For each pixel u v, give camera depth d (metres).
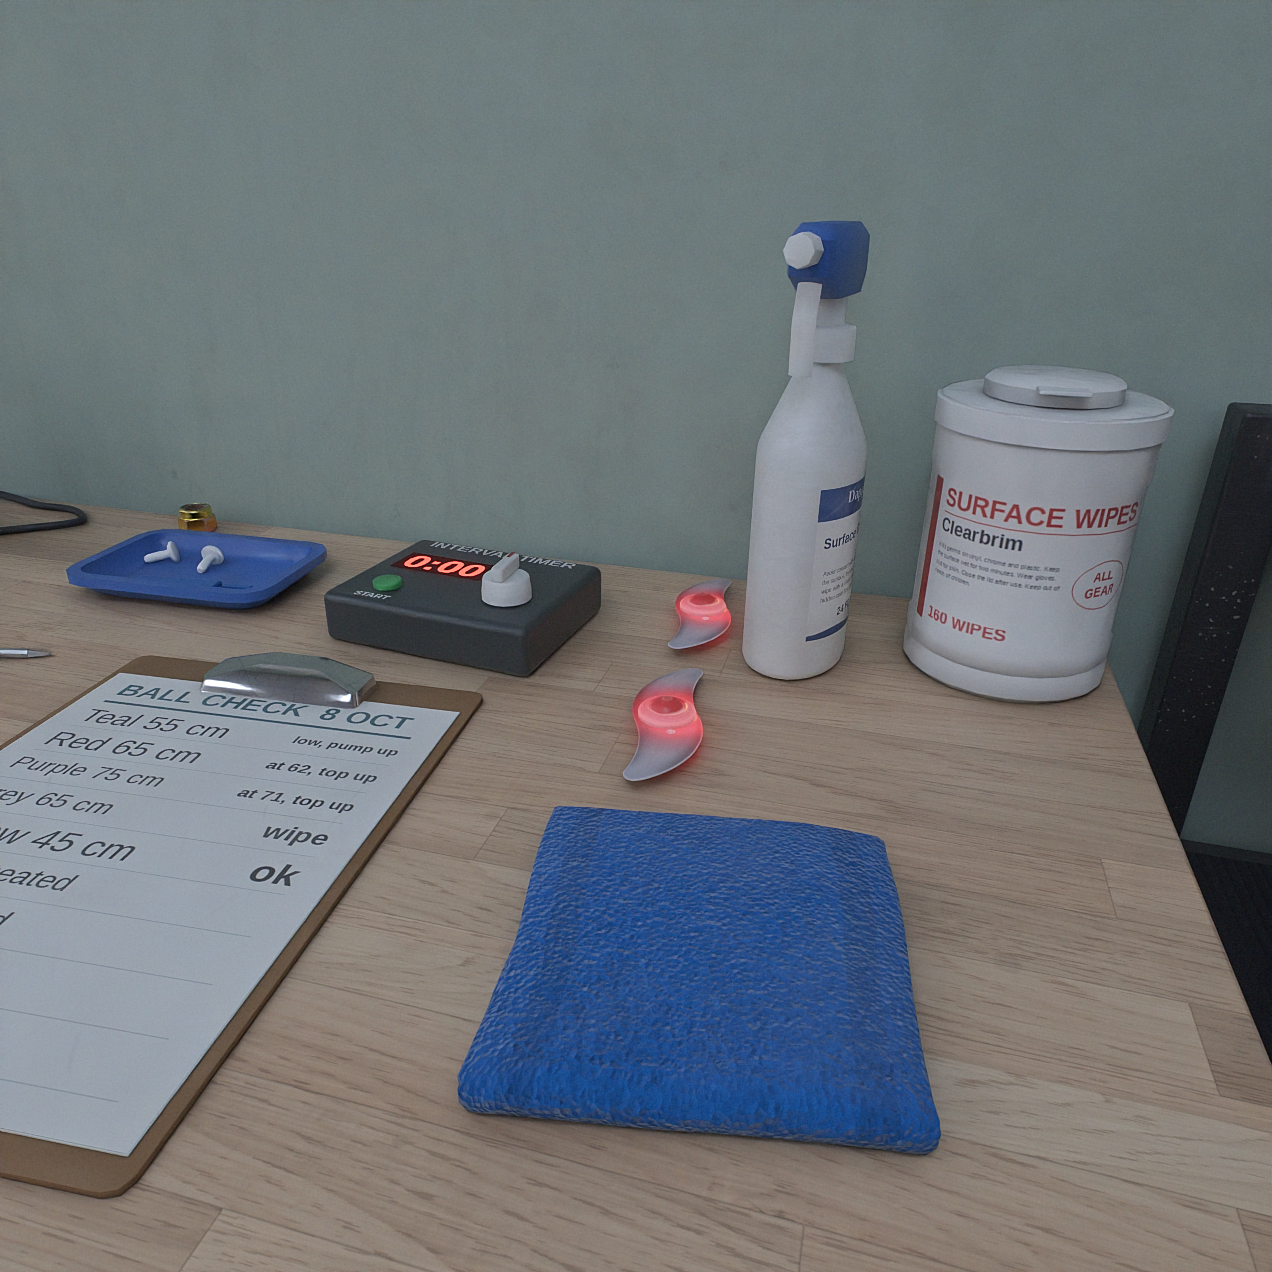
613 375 0.721
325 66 0.687
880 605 0.703
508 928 0.389
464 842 0.440
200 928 0.381
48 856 0.420
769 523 0.554
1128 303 0.613
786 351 0.680
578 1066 0.306
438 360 0.754
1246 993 0.579
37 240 0.807
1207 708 0.640
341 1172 0.293
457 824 0.453
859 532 0.719
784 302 0.668
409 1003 0.353
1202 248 0.591
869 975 0.343
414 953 0.376
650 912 0.372
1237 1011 0.357
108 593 0.689
